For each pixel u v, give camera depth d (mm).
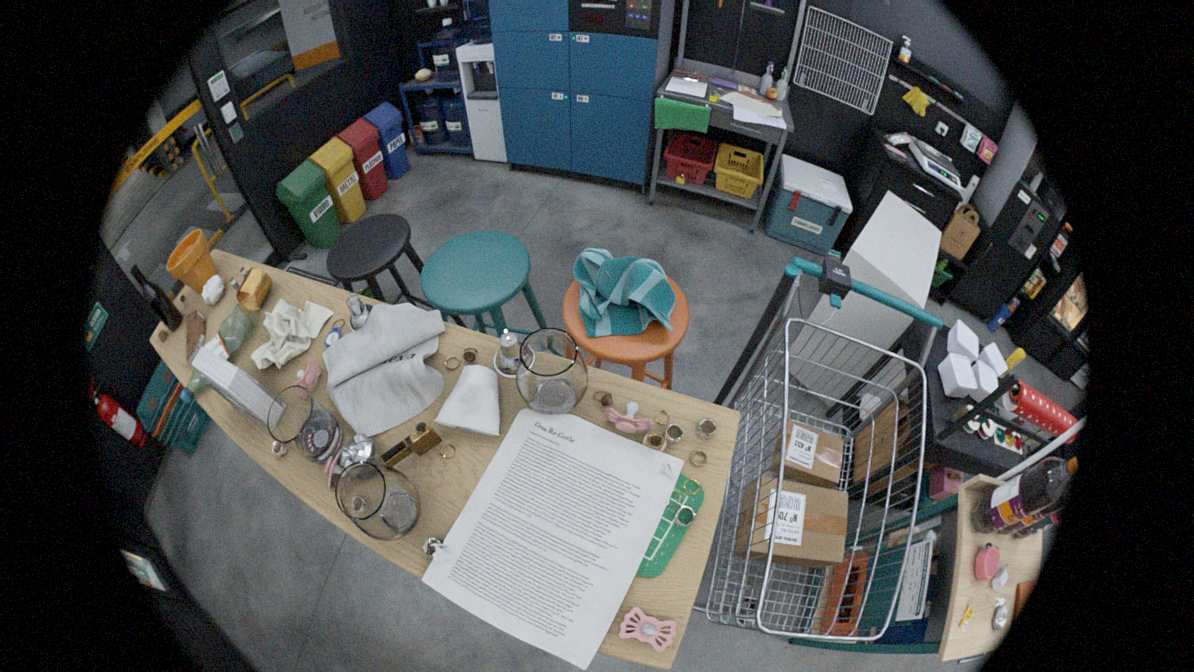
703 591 1260
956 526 596
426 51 2325
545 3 1539
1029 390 491
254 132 1519
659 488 460
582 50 1753
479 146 2652
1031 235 1233
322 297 637
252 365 555
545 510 446
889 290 1109
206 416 1575
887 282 1101
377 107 2270
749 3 1481
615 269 964
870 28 1237
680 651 1135
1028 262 1375
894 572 730
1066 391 1601
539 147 2411
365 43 1968
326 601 1167
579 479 467
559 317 1935
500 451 489
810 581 1240
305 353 569
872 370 1291
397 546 416
